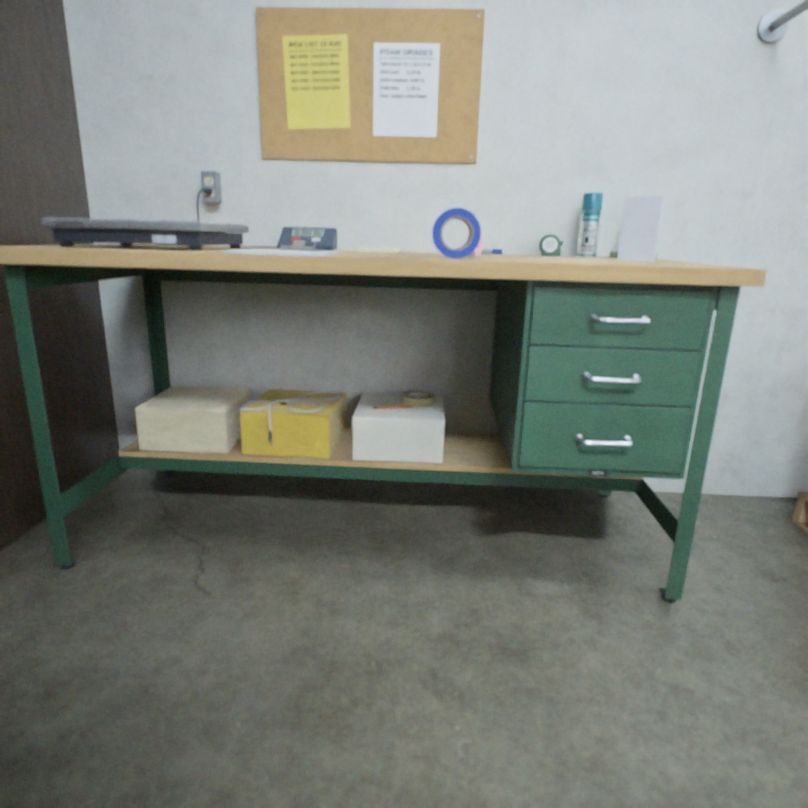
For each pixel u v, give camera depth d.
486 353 2.120
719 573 1.688
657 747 1.097
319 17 1.830
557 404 1.395
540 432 1.418
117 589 1.535
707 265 1.391
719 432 2.157
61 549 1.596
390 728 1.123
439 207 1.983
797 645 1.390
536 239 1.996
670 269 1.257
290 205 2.008
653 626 1.445
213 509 1.994
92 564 1.646
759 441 2.158
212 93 1.919
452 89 1.868
